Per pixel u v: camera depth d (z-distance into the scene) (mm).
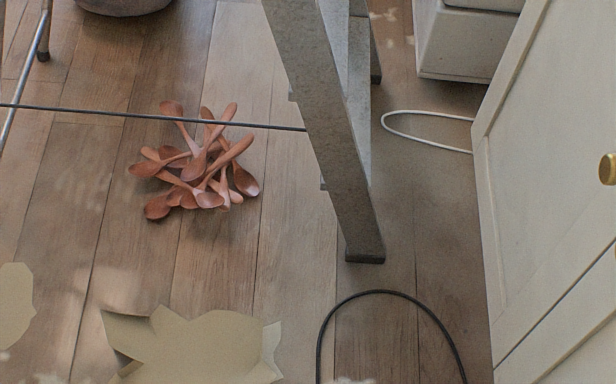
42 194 1271
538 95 972
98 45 1472
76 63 1442
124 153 1332
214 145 1322
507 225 1064
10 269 1187
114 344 1101
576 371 777
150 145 1346
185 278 1205
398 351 1163
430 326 1191
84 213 1257
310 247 1256
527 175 994
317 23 812
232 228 1264
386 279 1232
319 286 1217
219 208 1203
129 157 1328
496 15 1268
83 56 1453
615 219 704
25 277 1182
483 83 1420
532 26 993
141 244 1233
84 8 1457
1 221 1236
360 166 1024
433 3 1318
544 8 954
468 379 1146
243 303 1189
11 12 1509
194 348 1135
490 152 1179
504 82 1107
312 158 1358
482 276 1249
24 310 1151
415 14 1493
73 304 1164
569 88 864
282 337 1163
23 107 983
